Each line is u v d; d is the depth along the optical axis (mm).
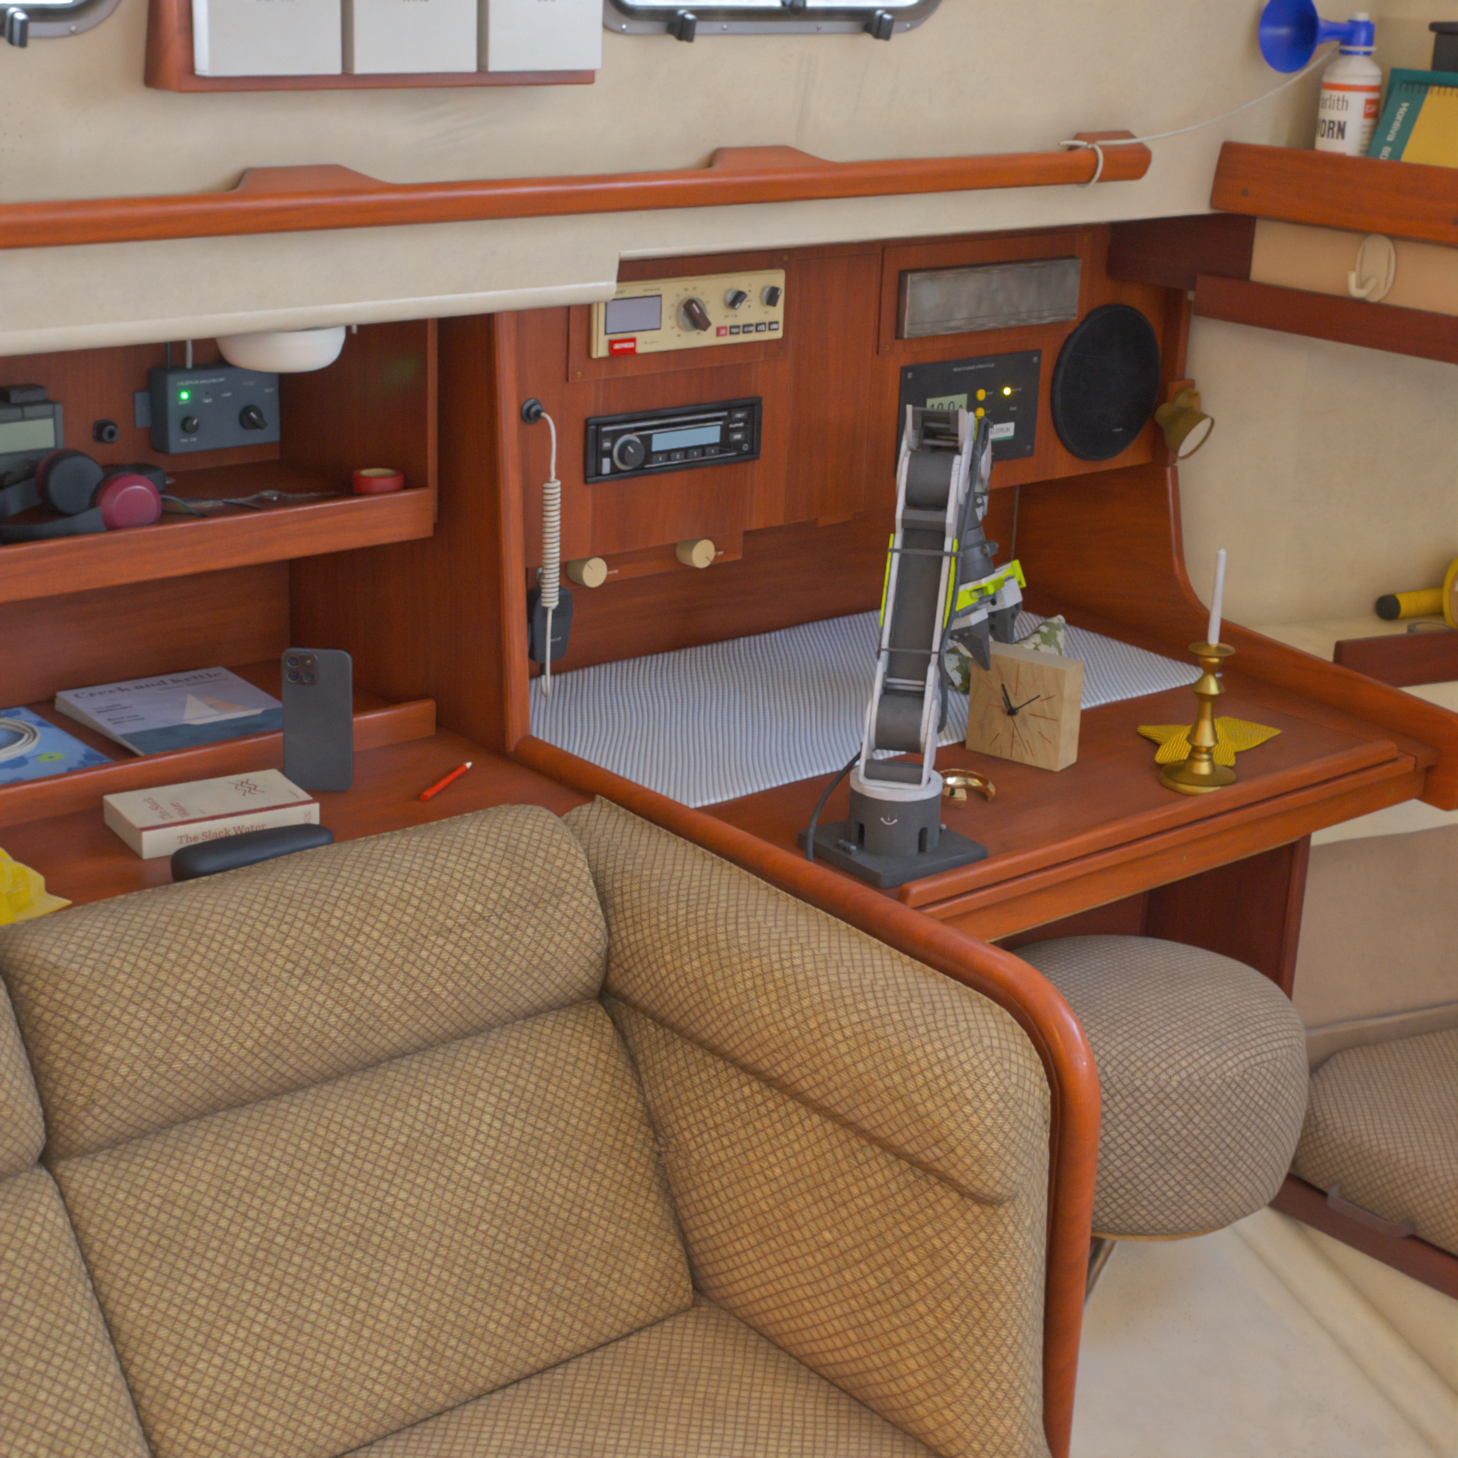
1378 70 2828
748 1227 2221
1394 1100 2840
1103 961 2732
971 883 2452
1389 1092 2859
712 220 2436
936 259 2934
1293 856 2872
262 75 1981
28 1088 1996
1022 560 3567
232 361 2224
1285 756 2894
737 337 2750
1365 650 3094
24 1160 1996
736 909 2291
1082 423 3172
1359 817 3085
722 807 2661
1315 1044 2994
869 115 2507
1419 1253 2731
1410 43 2940
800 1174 2177
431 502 2628
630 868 2377
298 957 2139
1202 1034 2580
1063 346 3122
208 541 2466
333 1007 2149
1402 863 3086
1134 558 3359
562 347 2618
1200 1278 2828
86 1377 1950
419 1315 2109
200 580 2876
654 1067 2327
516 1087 2263
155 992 2053
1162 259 3065
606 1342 2205
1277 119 2931
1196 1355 2746
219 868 2271
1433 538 3403
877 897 2263
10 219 1902
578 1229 2225
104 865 2335
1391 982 3049
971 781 2740
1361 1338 2798
